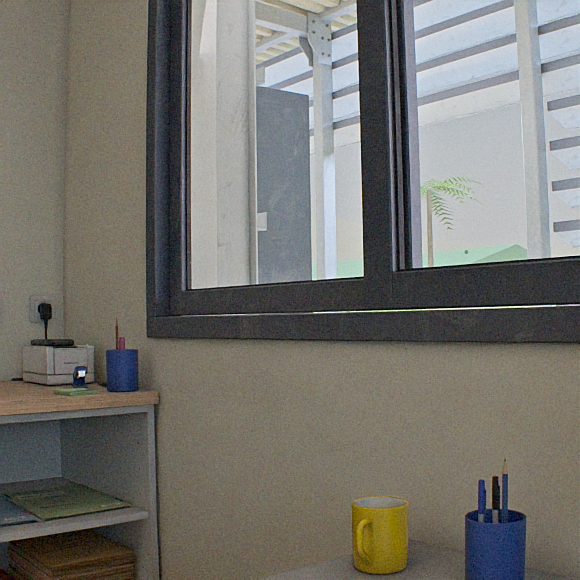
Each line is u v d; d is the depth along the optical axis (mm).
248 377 1603
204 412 1730
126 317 2023
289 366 1501
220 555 1678
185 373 1793
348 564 1101
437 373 1217
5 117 2246
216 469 1691
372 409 1326
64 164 2365
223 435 1671
